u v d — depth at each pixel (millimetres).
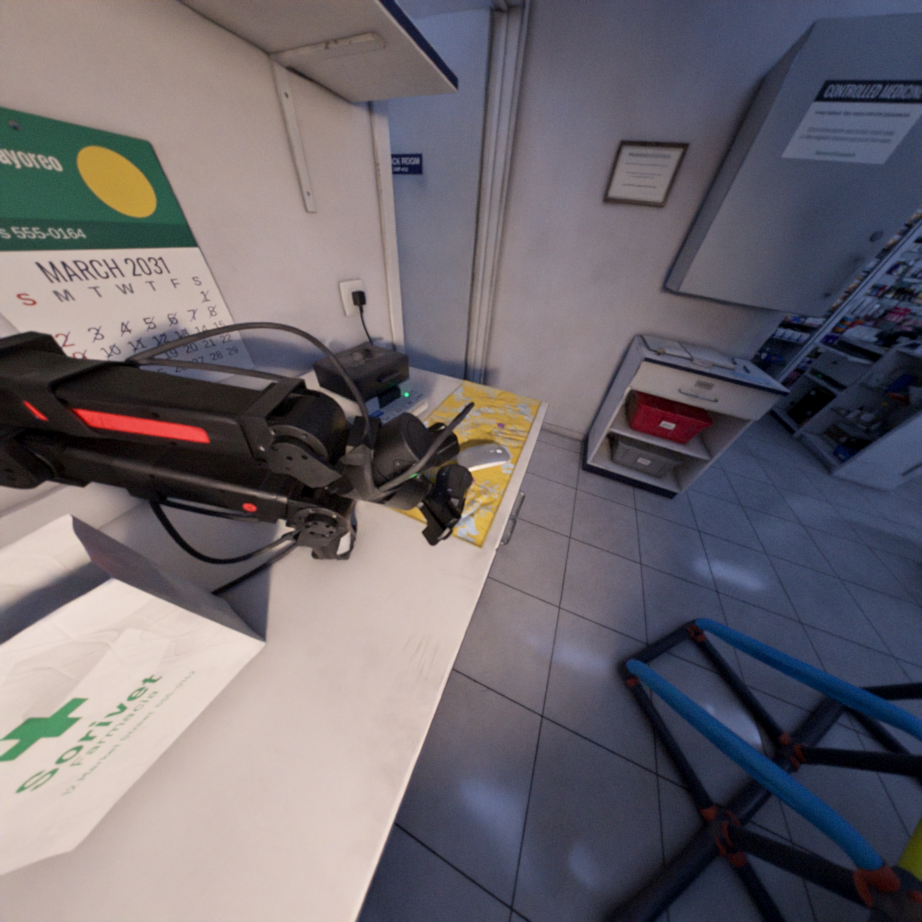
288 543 368
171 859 166
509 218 1423
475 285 1636
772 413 2890
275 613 298
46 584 166
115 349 324
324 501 277
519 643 1020
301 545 301
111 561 165
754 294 1017
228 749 211
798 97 711
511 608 1122
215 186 363
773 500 1769
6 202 226
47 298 264
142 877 159
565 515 1539
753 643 852
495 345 1935
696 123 970
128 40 256
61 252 263
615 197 1196
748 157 818
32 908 145
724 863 626
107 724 162
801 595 1235
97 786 168
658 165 1077
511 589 1187
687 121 976
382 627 300
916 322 2481
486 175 1271
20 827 137
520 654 990
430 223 1475
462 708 852
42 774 139
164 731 202
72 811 159
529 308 1683
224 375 458
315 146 466
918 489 2013
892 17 588
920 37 588
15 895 148
